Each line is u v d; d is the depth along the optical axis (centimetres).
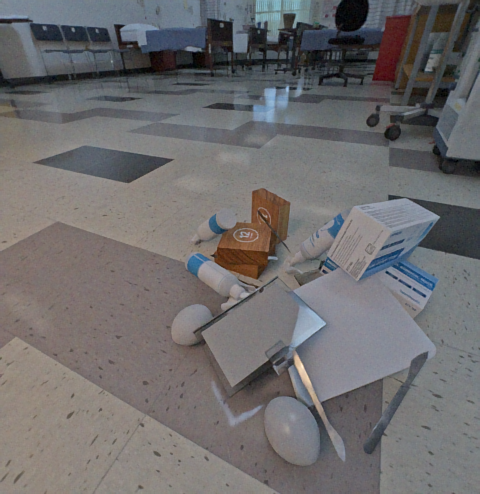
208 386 41.0
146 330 49.3
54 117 210.1
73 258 66.5
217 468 32.8
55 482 31.8
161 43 504.2
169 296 56.1
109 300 55.3
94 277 60.9
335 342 41.5
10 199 93.5
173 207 87.6
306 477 32.1
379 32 423.8
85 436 35.6
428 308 52.8
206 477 32.1
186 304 54.3
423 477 31.9
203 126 178.7
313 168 114.7
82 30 479.7
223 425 36.6
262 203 69.1
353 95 291.2
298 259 58.8
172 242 71.8
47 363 44.1
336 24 366.3
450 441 34.9
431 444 34.6
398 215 43.3
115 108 239.6
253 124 182.0
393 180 103.9
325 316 45.3
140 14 584.7
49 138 159.1
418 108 154.2
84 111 229.6
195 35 472.9
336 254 45.6
